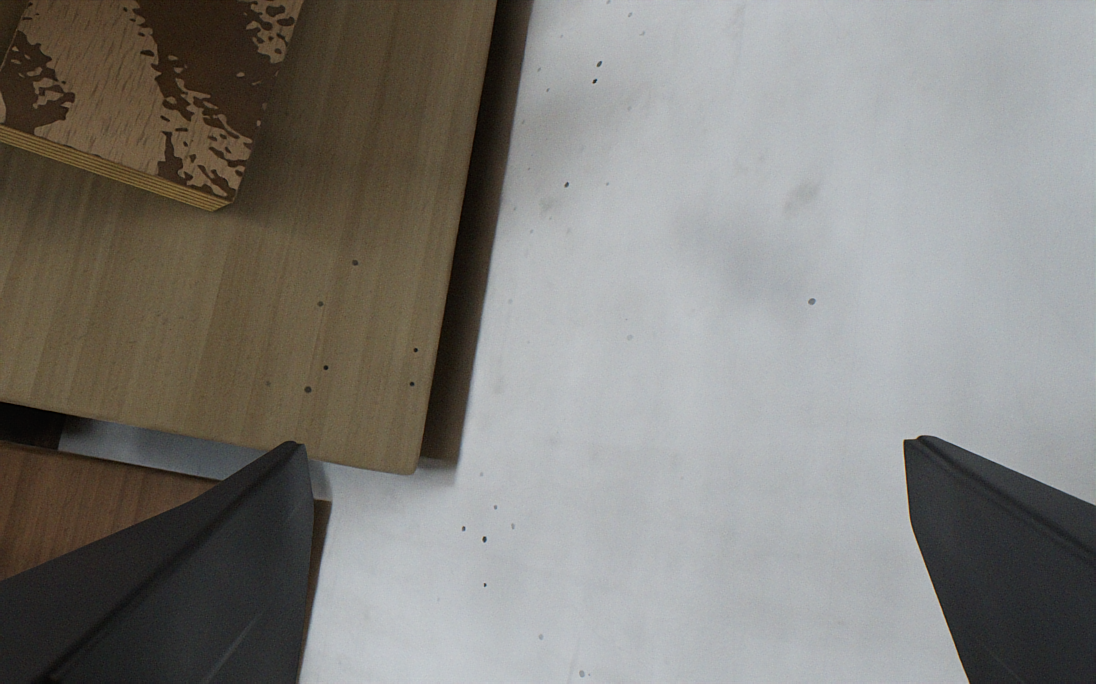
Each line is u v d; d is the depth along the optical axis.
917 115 0.257
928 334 0.239
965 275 0.235
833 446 0.254
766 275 0.288
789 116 0.296
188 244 0.387
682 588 0.286
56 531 0.459
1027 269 0.222
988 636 0.091
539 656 0.333
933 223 0.245
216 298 0.387
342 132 0.409
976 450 0.222
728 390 0.290
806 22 0.299
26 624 0.084
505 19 0.466
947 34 0.255
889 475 0.239
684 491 0.295
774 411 0.273
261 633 0.112
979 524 0.090
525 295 0.394
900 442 0.238
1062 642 0.078
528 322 0.387
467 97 0.425
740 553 0.271
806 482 0.259
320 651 0.469
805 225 0.280
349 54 0.415
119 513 0.467
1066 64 0.226
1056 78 0.227
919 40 0.262
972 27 0.250
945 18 0.257
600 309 0.351
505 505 0.371
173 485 0.475
